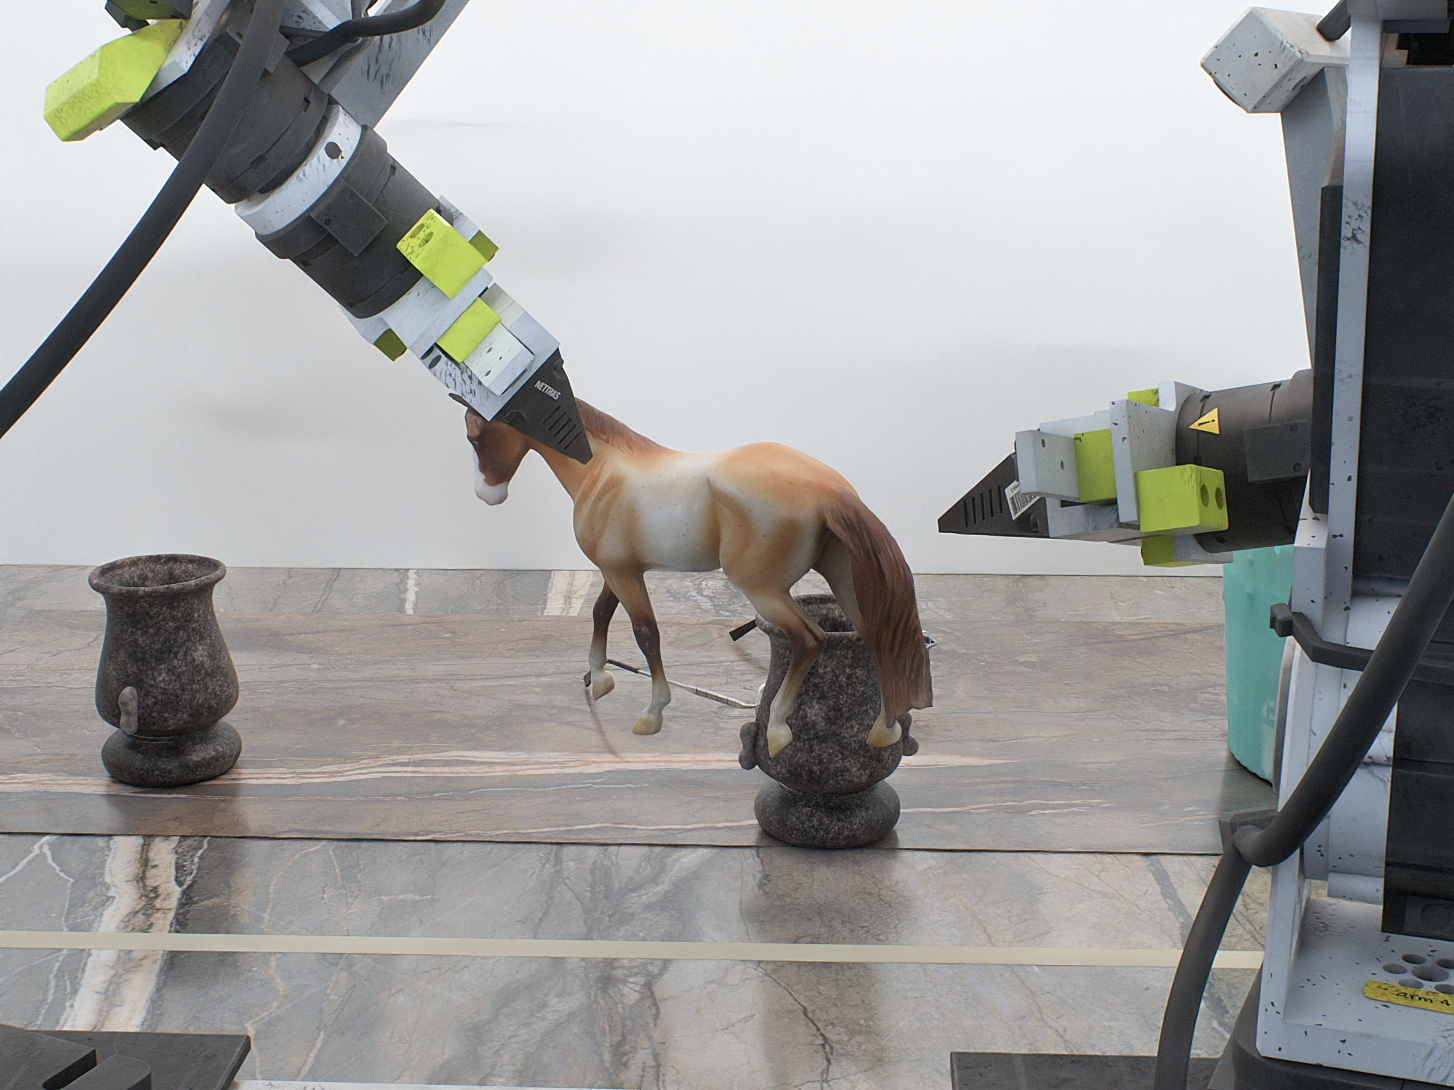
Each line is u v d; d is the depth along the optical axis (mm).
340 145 775
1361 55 427
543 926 833
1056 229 1279
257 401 1337
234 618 1249
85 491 1360
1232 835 499
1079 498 688
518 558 1354
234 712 1084
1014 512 731
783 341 1307
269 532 1359
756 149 1278
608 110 1277
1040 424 716
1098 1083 638
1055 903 851
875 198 1281
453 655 1176
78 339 482
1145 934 823
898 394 1311
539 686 1122
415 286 798
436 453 1339
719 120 1275
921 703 768
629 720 1068
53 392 1344
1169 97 1255
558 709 1085
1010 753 1018
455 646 1192
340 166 775
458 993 777
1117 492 676
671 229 1293
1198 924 484
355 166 777
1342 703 488
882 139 1272
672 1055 730
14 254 1322
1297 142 682
